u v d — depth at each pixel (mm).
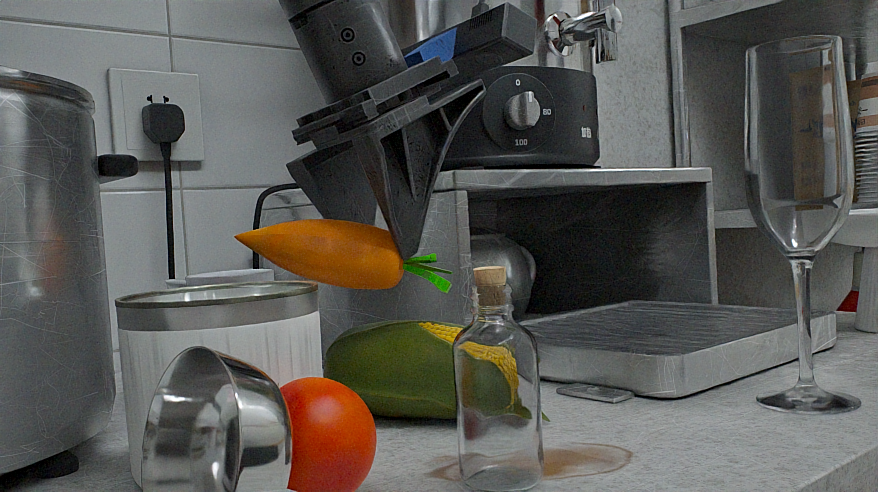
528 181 608
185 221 774
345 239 471
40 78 407
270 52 834
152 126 723
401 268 481
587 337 611
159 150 749
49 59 696
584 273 896
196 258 781
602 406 496
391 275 473
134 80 734
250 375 282
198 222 783
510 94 667
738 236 1451
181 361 307
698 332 600
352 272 471
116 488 393
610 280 868
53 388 406
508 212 983
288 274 760
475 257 756
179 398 319
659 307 751
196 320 355
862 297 712
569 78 697
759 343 556
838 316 802
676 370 495
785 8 1187
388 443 443
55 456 420
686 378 498
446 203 569
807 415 448
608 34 647
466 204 567
